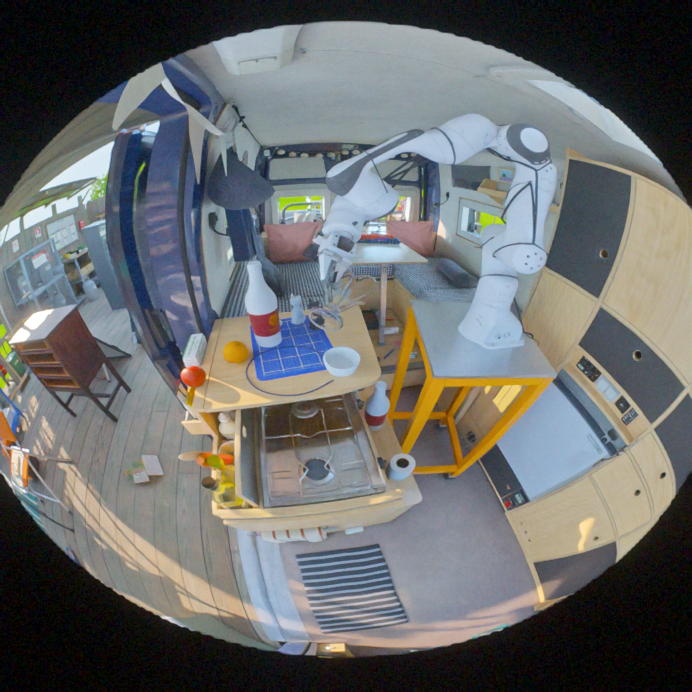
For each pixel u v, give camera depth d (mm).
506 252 546
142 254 653
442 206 2257
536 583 570
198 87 250
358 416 750
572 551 507
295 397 625
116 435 1405
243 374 684
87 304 3107
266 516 495
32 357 1035
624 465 474
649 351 447
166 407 1684
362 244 1918
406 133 420
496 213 1611
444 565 855
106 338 2362
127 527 855
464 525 1052
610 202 452
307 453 664
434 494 1238
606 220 500
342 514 524
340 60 264
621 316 545
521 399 771
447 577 785
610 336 596
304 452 667
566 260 721
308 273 1994
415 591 731
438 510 1151
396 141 423
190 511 1069
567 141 521
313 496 559
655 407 406
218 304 989
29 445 1019
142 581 530
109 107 281
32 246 1973
